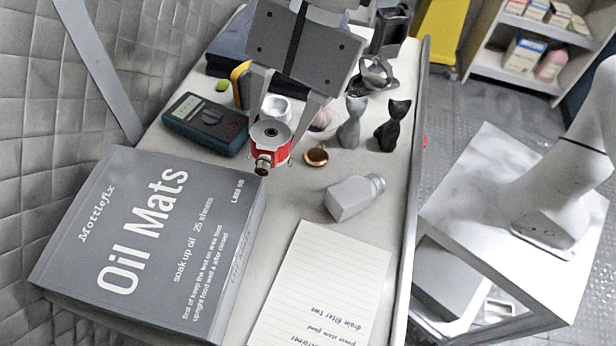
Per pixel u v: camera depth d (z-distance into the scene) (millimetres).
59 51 390
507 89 2063
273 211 530
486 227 709
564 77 1905
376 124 651
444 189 758
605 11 1563
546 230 668
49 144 414
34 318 439
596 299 1312
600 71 515
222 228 413
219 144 562
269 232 509
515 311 1279
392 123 564
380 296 457
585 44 1608
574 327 1243
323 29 364
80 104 452
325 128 637
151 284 369
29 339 431
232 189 446
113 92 512
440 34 1856
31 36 343
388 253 494
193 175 454
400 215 540
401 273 468
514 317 767
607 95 474
